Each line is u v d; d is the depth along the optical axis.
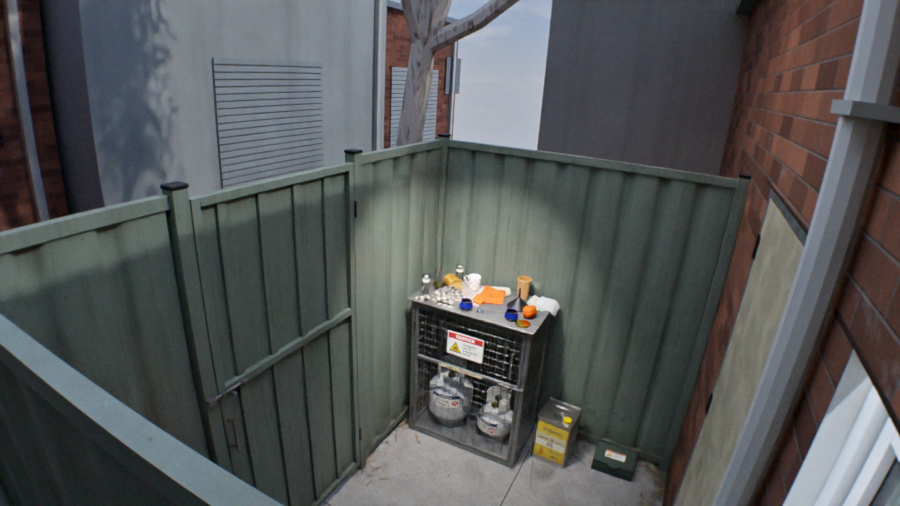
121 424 0.524
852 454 0.740
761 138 2.259
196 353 1.669
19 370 0.630
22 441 0.816
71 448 0.705
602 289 2.932
